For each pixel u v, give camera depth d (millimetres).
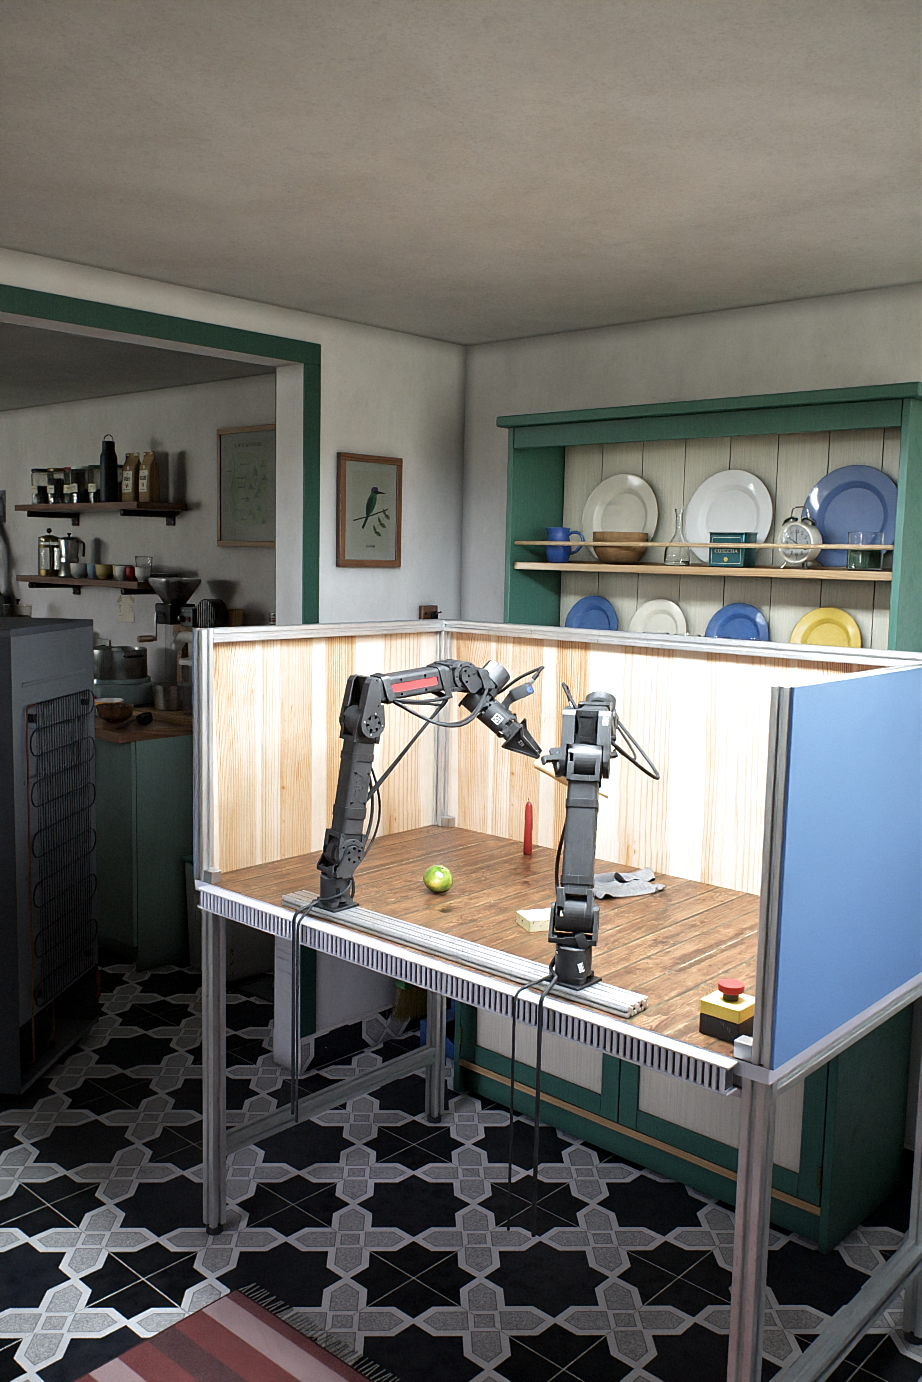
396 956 2151
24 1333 2341
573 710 2060
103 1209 2785
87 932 3690
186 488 4861
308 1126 3207
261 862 2748
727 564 2973
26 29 1517
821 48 1523
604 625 3442
